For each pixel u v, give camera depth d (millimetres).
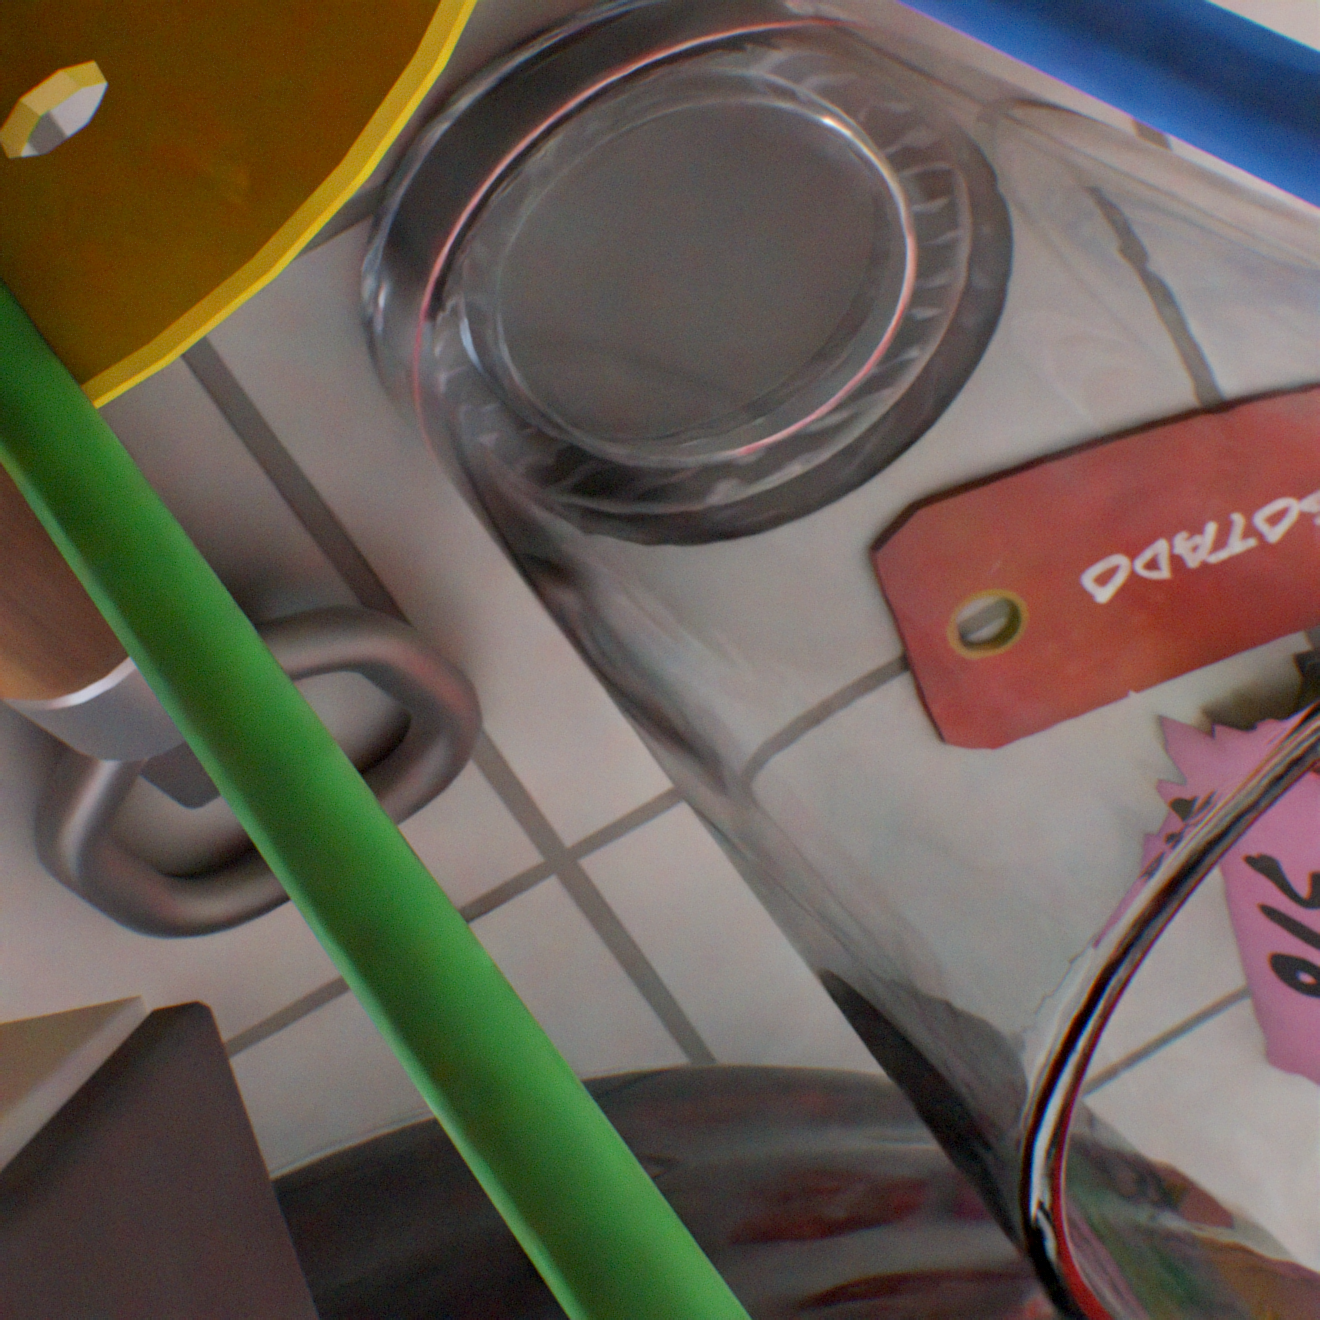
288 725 135
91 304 164
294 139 161
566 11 294
